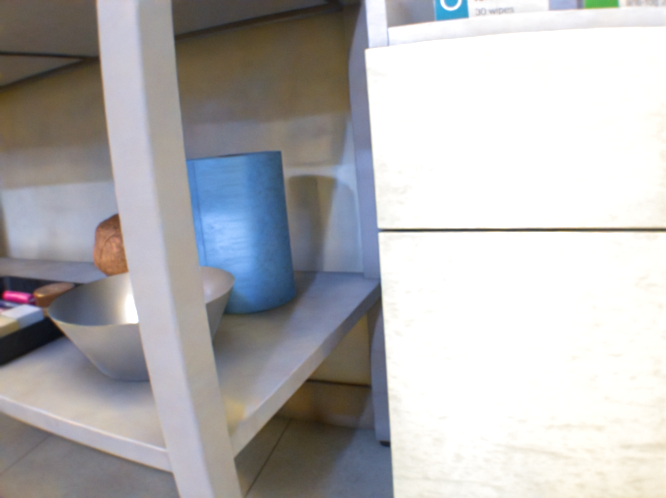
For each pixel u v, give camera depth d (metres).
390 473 0.741
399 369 0.470
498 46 0.378
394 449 0.492
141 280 0.314
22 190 1.083
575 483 0.431
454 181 0.414
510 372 0.432
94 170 0.980
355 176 0.786
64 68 0.897
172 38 0.304
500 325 0.427
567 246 0.393
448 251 0.429
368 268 0.749
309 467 0.770
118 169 0.301
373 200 0.724
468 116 0.399
